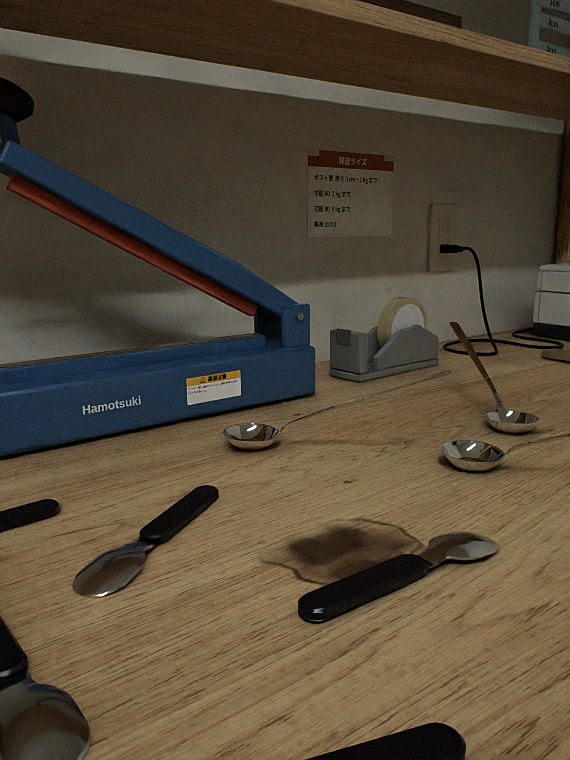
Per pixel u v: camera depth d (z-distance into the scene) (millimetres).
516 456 601
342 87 973
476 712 285
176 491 528
